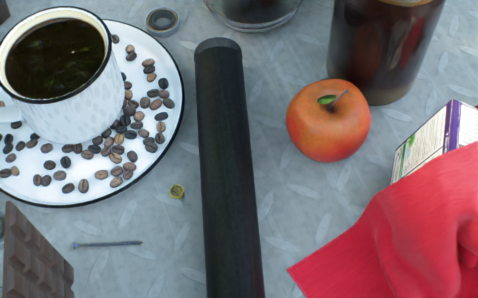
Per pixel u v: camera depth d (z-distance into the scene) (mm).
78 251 425
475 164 346
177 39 513
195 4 532
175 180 449
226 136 421
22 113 424
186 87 489
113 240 428
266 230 427
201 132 434
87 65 413
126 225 433
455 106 365
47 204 426
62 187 441
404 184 363
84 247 426
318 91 416
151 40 496
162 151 443
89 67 412
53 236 431
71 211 440
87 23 431
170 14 518
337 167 448
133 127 464
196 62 466
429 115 466
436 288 379
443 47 498
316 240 421
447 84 480
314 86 420
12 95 395
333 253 415
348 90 405
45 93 403
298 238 423
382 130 461
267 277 410
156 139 457
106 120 443
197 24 520
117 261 420
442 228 344
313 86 420
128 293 409
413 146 406
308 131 408
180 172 452
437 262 359
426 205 348
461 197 336
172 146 463
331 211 431
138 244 424
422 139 394
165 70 493
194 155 458
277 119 470
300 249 419
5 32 528
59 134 433
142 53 503
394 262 390
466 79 481
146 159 455
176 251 422
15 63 417
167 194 444
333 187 440
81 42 423
